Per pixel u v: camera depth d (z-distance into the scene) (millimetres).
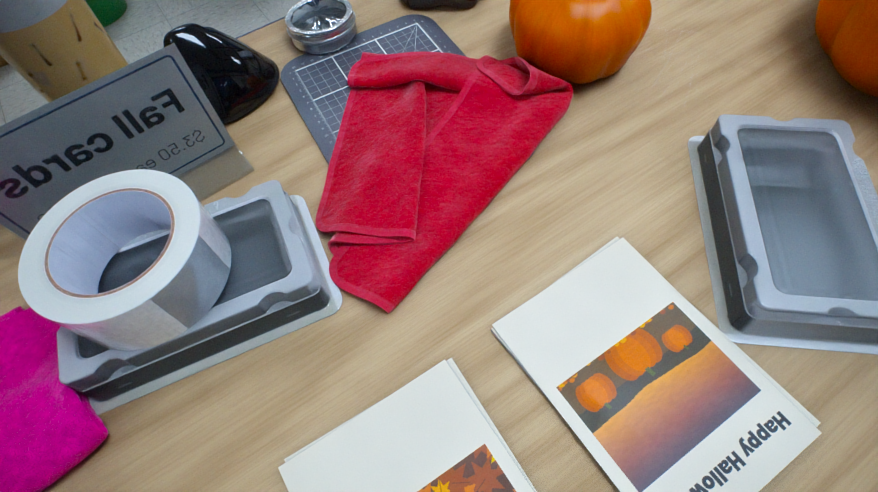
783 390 325
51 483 313
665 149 436
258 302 356
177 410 342
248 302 338
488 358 350
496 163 421
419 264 379
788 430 312
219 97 456
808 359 338
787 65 482
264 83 481
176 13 1843
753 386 326
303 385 346
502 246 395
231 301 339
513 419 328
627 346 345
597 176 425
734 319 348
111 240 355
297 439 328
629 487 300
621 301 361
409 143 433
